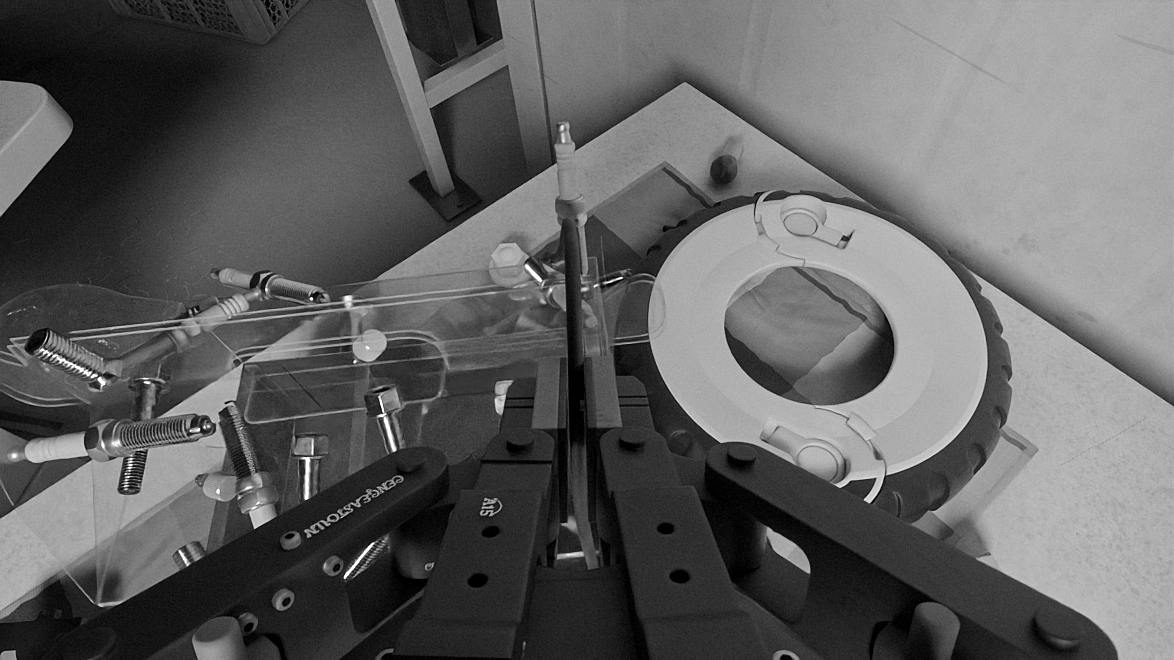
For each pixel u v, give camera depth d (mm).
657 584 77
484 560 82
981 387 383
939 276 426
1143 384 544
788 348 463
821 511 98
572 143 282
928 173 589
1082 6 422
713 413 386
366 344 250
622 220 532
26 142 648
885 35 543
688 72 764
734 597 75
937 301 420
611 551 101
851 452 371
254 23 1922
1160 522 388
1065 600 369
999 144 521
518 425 133
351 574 252
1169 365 517
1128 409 426
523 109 1173
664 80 808
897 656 83
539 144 1208
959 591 83
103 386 240
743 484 105
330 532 94
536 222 539
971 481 407
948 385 389
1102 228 496
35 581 408
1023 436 421
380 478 107
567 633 78
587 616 81
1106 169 469
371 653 76
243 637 84
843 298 482
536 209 546
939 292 422
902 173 611
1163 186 447
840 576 92
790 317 476
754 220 461
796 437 385
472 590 77
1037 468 409
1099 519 391
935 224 616
